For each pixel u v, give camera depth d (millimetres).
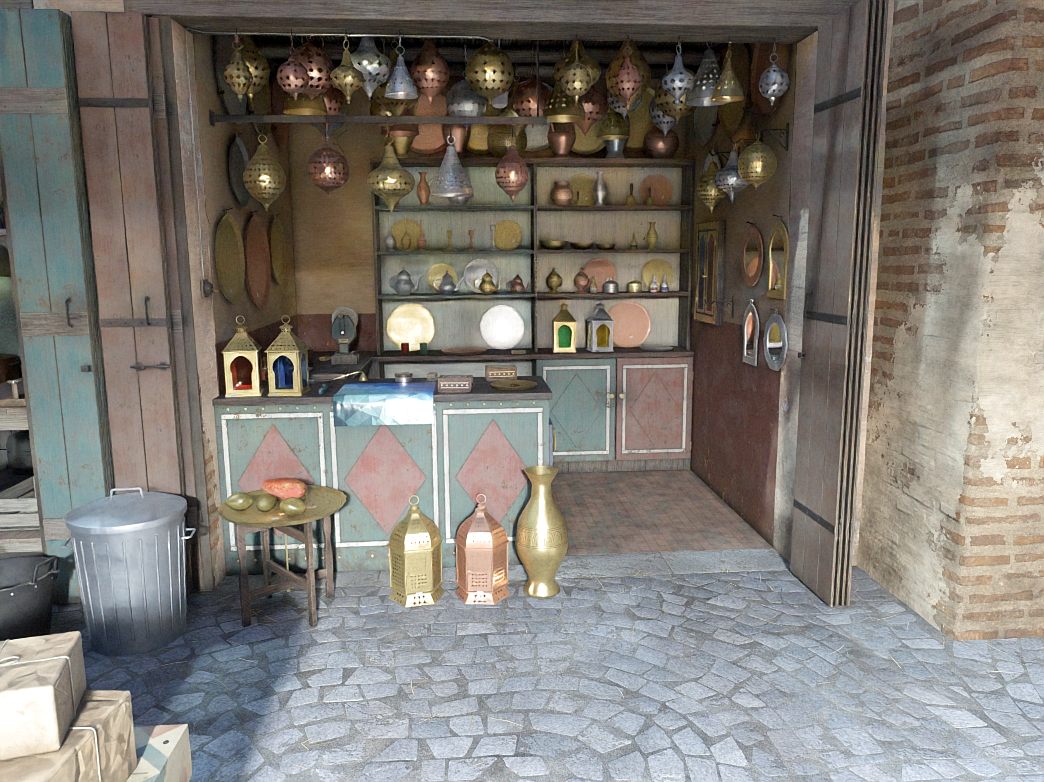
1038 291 2736
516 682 2676
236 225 3787
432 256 5227
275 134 4642
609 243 5308
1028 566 2917
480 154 5153
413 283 5246
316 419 3496
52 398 3128
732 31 3296
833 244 3097
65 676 915
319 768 2236
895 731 2390
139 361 3151
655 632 3024
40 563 2877
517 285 5139
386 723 2447
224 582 3508
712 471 4813
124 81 2978
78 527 2764
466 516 3625
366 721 2458
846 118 2976
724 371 4555
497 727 2423
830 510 3173
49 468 3172
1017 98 2625
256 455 3496
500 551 3294
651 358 5121
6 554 3853
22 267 3039
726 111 4411
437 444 3559
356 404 3462
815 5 3220
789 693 2603
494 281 5256
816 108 3205
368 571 3625
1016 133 2644
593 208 5041
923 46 3062
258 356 3519
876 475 3481
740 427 4307
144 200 3054
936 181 2989
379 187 3510
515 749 2318
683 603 3272
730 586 3437
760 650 2882
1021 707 2512
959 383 2883
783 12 3215
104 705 971
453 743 2344
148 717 2485
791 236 3607
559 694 2601
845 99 2976
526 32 3292
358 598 3344
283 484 3050
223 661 2829
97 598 2824
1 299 5526
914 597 3192
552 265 5301
